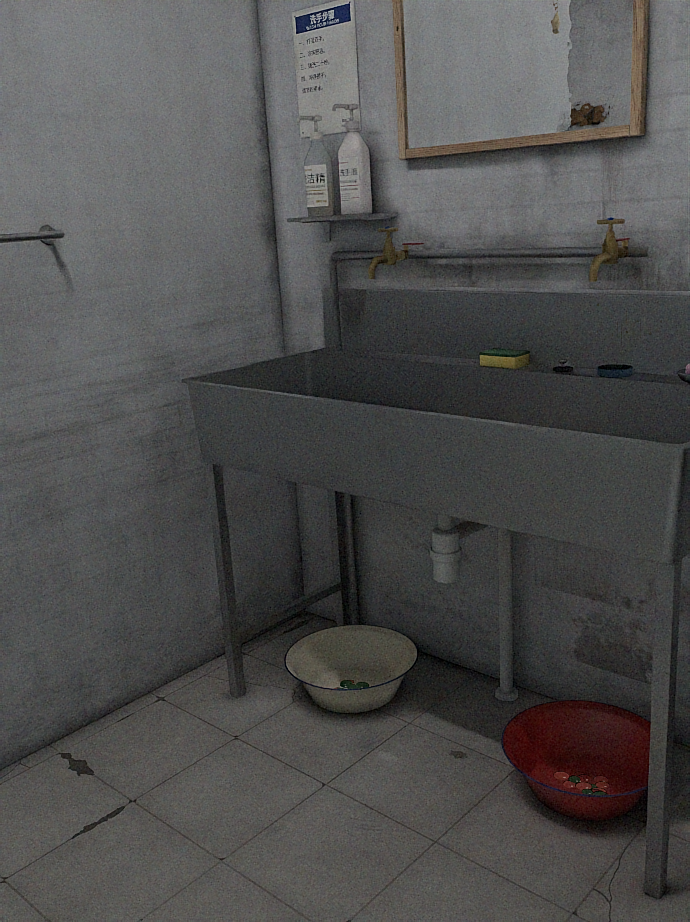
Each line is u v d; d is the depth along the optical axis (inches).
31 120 75.51
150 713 90.07
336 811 73.77
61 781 80.00
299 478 76.17
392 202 86.28
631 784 74.69
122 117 81.87
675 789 63.31
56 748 85.07
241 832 71.98
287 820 73.06
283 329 100.85
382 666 94.90
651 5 66.00
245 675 96.29
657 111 67.59
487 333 82.34
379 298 89.93
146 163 84.45
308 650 94.33
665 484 53.66
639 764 75.22
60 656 85.22
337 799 75.26
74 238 80.03
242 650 101.81
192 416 92.92
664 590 56.37
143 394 87.97
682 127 66.66
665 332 71.08
